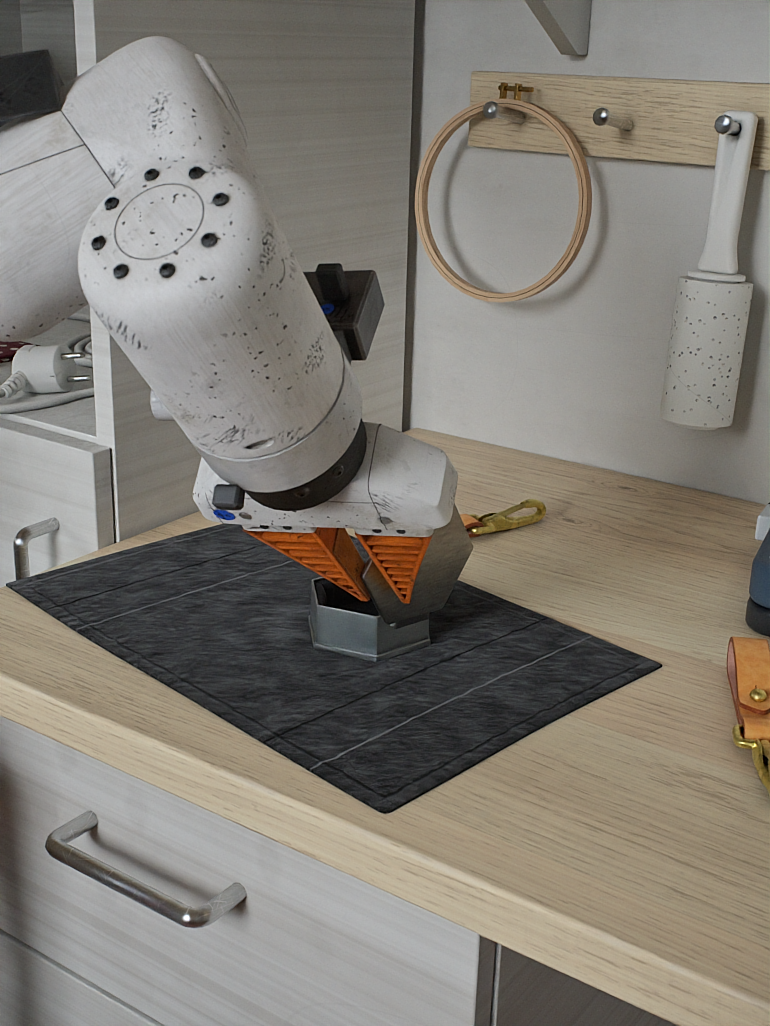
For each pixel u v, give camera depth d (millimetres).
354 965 644
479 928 572
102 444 919
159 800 698
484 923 569
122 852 730
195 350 468
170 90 494
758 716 690
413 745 668
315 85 1003
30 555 970
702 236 1014
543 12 971
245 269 455
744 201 988
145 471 943
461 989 605
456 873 572
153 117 492
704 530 978
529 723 692
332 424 540
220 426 513
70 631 788
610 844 594
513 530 968
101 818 733
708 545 949
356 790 627
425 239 1104
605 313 1080
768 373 1013
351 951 642
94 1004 789
